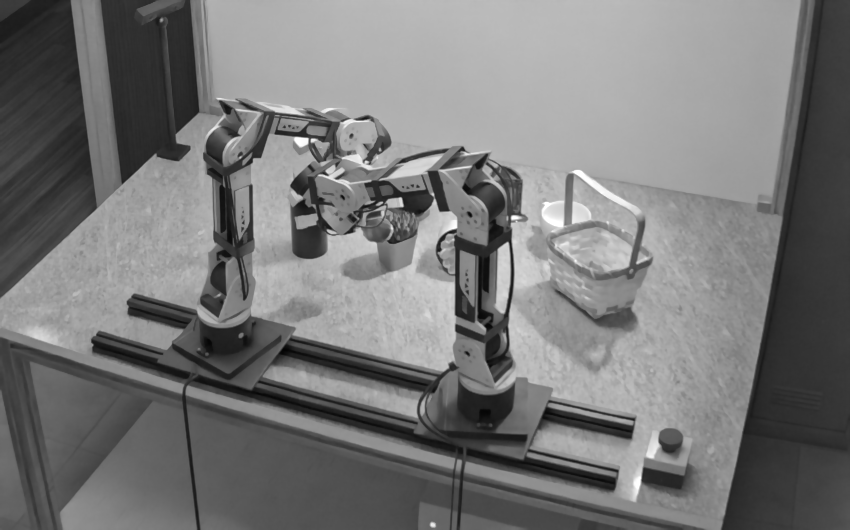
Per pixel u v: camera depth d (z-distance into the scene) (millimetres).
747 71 2424
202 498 2708
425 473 1983
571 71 2611
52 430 3276
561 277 2260
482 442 1907
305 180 2055
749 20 2384
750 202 2525
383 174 1937
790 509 2773
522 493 1913
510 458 1871
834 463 2893
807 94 2632
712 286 2279
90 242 2580
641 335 2168
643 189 2617
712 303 2231
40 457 2506
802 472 2882
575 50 2589
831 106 2616
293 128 2084
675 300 2252
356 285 2386
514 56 2661
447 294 2337
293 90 2963
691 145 2543
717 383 2024
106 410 3345
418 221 2415
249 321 2145
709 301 2237
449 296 2331
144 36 3671
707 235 2436
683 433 1922
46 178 4527
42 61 5449
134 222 2642
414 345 2204
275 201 2686
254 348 2150
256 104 2058
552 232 2300
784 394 2933
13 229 4222
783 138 2408
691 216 2504
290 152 2876
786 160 2428
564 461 1856
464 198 1813
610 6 2515
